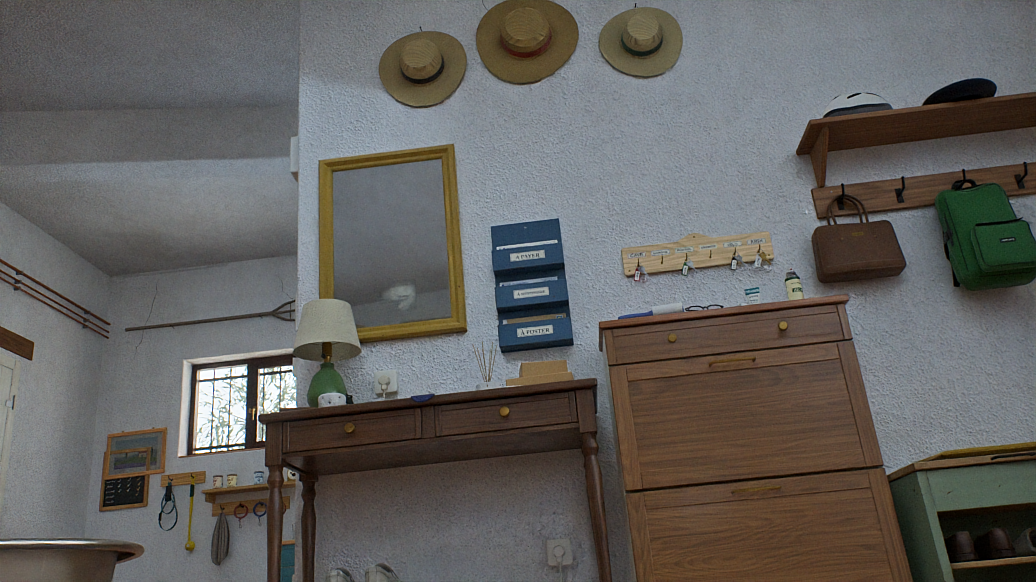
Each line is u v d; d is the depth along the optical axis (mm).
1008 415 2875
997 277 2911
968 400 2904
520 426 2602
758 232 3173
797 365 2719
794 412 2667
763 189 3255
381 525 2930
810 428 2645
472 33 3639
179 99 4994
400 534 2913
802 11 3528
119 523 6461
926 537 2457
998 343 2964
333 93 3592
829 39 3468
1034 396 2890
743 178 3279
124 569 6334
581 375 3057
